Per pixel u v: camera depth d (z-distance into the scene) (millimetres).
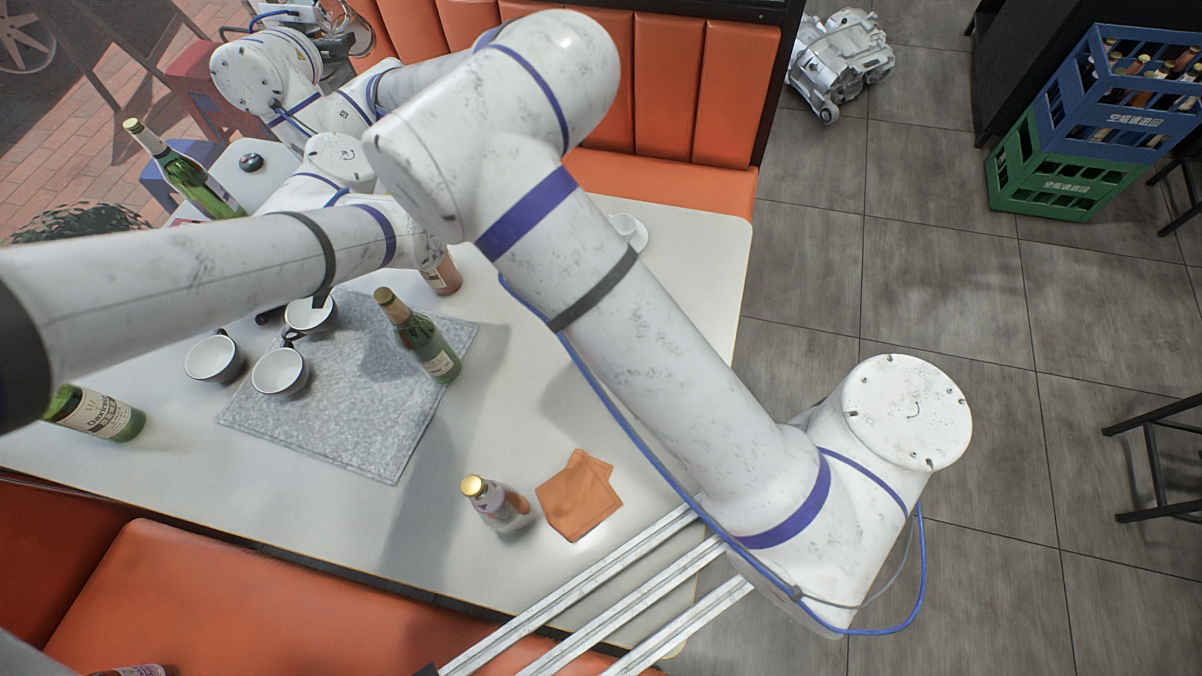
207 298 384
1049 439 1676
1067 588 1477
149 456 984
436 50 1566
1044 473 1627
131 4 2385
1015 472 1632
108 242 340
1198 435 1664
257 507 931
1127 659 1394
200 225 415
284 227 479
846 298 1952
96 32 2471
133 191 2365
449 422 993
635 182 1653
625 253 489
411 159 402
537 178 447
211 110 1884
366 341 1078
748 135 1570
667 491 917
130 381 1061
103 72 2792
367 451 968
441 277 1064
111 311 317
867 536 586
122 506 1243
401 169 411
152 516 1320
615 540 882
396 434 981
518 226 448
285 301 485
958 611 1461
